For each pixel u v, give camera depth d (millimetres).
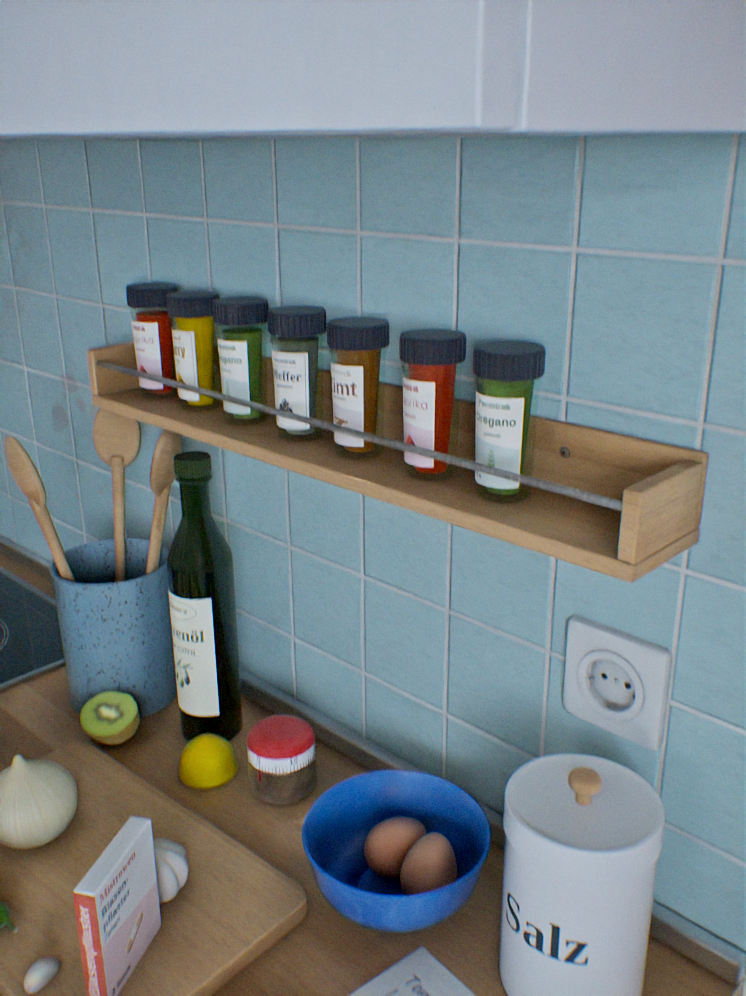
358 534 857
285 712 984
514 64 273
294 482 902
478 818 755
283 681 1000
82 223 1042
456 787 781
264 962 699
